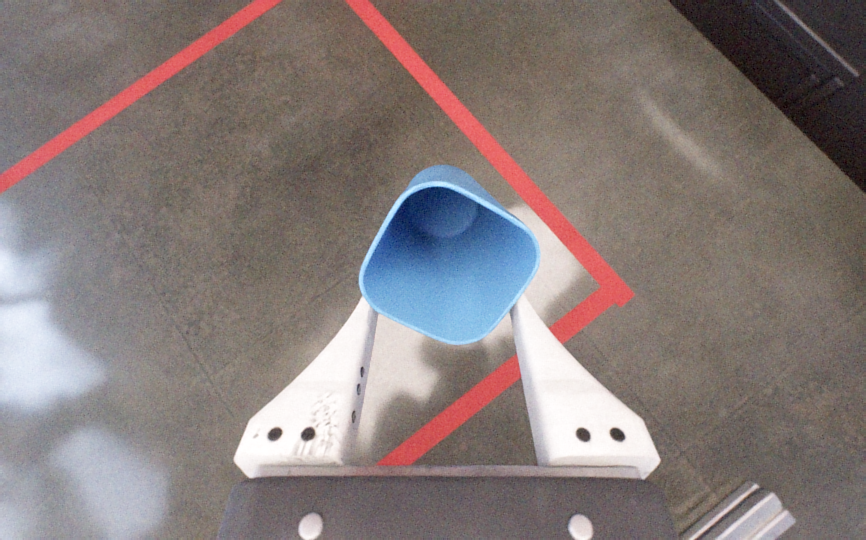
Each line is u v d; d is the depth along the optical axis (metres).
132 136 0.450
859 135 0.443
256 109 0.446
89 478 0.393
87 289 0.424
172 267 0.422
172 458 0.391
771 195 0.398
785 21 0.423
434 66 0.442
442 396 0.386
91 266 0.428
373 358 0.396
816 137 0.482
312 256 0.416
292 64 0.452
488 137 0.425
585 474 0.107
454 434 0.380
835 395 0.366
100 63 0.467
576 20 0.441
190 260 0.423
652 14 0.437
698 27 0.518
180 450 0.392
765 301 0.383
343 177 0.427
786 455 0.361
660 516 0.092
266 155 0.437
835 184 0.396
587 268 0.397
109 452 0.396
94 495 0.390
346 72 0.447
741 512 0.334
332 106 0.441
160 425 0.397
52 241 0.435
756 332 0.379
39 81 0.468
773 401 0.369
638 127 0.417
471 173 0.420
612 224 0.403
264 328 0.407
